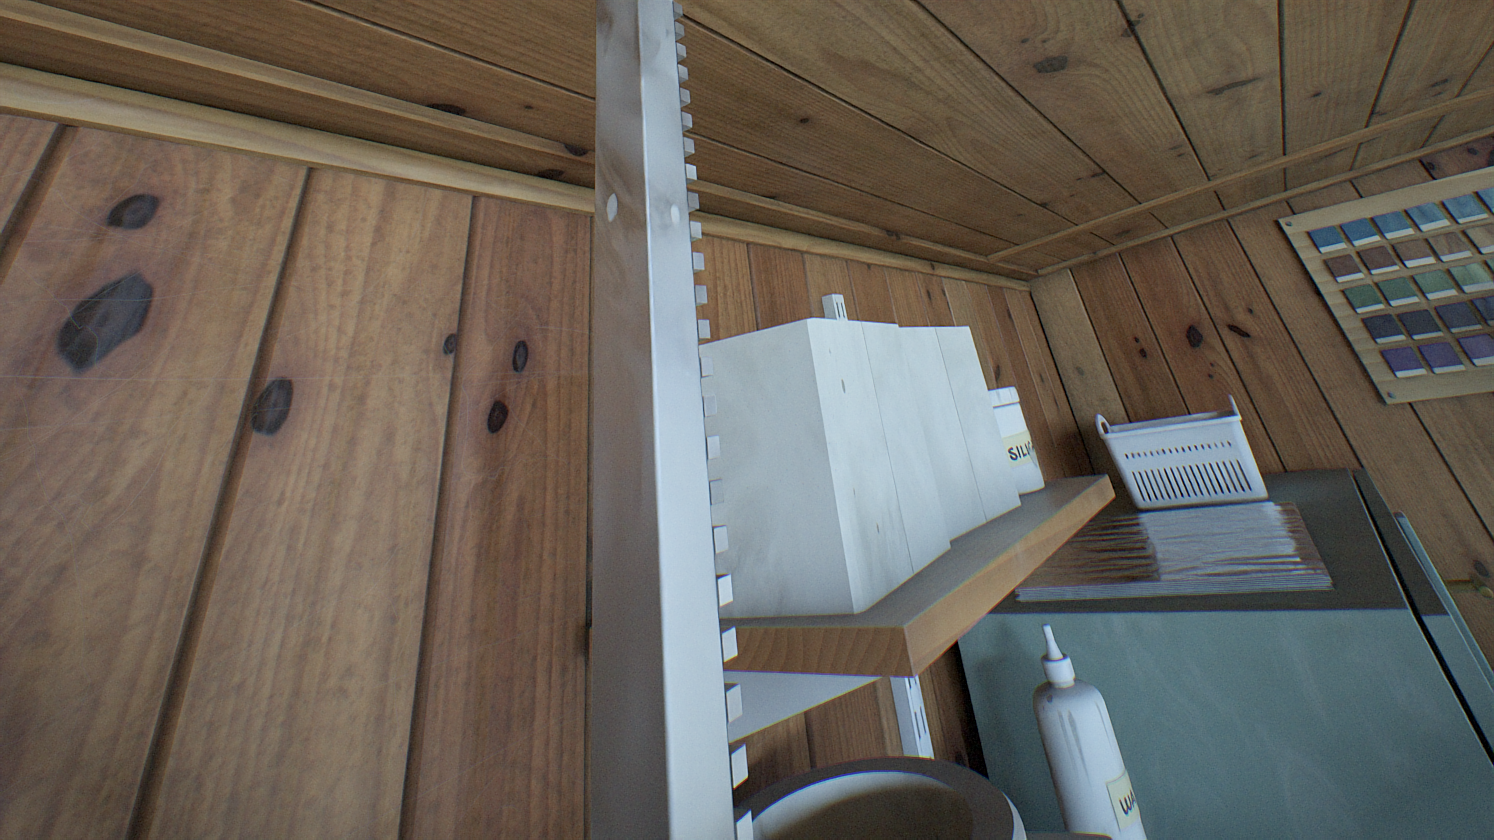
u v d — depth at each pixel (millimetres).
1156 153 862
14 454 263
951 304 1102
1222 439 989
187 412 308
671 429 135
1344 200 1235
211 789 266
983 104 610
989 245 1146
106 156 325
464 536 377
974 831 341
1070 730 517
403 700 325
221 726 275
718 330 622
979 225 1008
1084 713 521
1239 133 860
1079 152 794
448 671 344
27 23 292
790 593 348
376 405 371
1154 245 1389
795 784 415
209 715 274
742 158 606
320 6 335
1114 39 547
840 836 397
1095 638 613
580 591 416
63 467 272
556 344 478
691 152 182
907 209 856
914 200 828
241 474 314
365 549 339
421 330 408
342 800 294
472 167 478
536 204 515
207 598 288
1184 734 557
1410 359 1096
